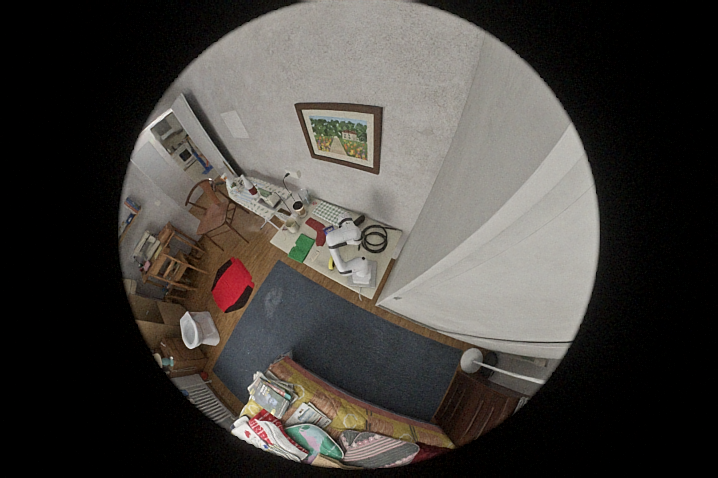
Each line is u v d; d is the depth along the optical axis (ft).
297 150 3.311
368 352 4.529
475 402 2.255
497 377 3.028
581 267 0.256
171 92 2.583
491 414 1.568
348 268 2.667
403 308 3.175
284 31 1.068
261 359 4.331
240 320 5.062
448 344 4.421
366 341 4.726
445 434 2.087
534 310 0.642
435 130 1.707
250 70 1.741
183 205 8.116
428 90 1.330
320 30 1.035
